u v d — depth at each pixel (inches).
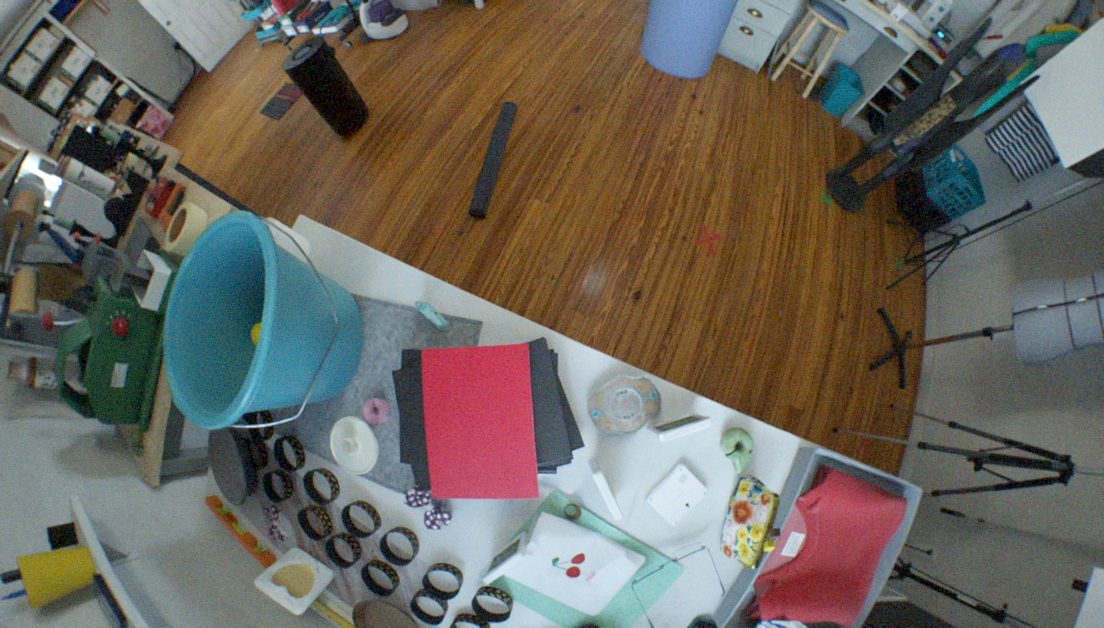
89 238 15.41
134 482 11.80
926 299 48.03
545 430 16.50
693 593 15.53
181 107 77.13
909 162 33.48
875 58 41.50
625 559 15.81
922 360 45.25
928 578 21.32
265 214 56.87
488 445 15.96
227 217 11.39
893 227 51.98
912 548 28.18
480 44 64.49
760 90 59.99
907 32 25.78
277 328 11.20
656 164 55.16
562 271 51.43
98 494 7.75
